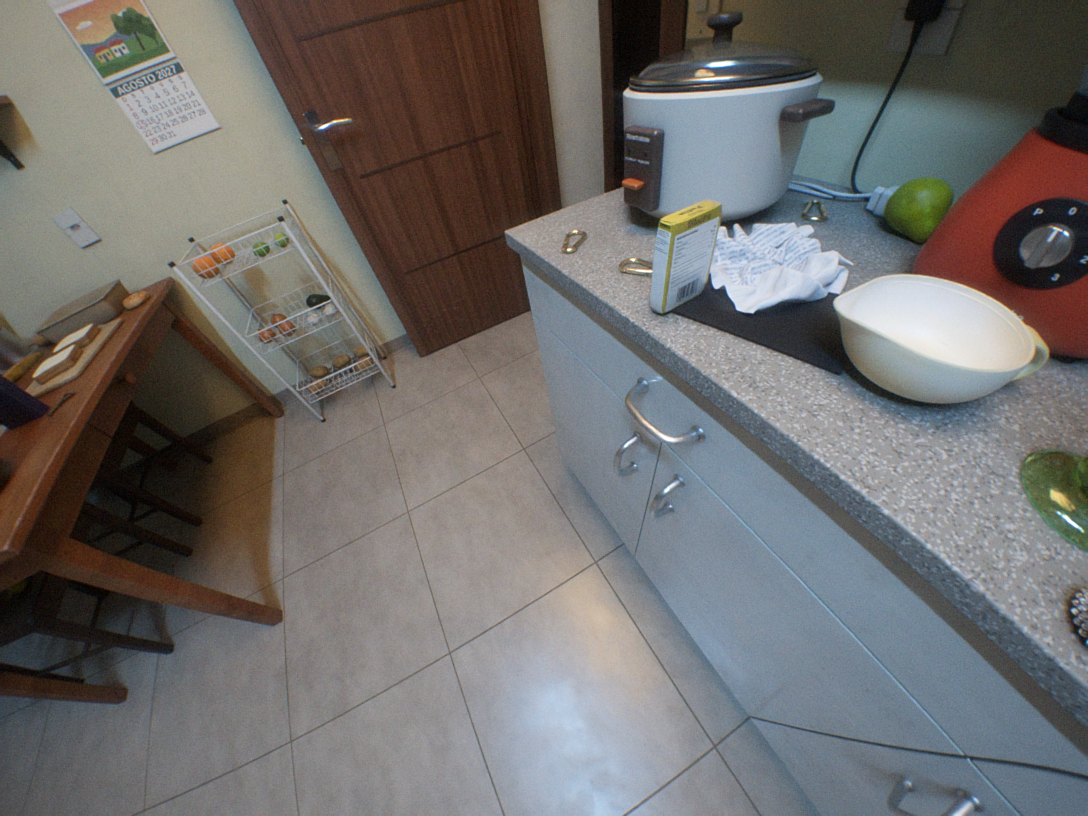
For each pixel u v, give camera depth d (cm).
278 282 141.9
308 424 161.6
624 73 227.0
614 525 93.0
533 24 113.9
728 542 42.4
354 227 128.3
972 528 18.1
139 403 141.8
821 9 42.5
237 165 112.4
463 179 134.4
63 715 87.8
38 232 94.2
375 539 116.3
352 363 167.6
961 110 35.5
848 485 21.8
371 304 167.4
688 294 36.1
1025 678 15.7
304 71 94.5
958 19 31.0
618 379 49.9
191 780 75.5
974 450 21.1
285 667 92.9
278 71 91.8
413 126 116.0
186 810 70.8
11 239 91.1
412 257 145.4
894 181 45.8
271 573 113.6
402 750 76.8
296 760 77.4
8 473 56.2
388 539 115.5
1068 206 19.5
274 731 82.2
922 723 24.3
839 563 27.0
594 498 99.7
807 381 27.7
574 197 182.3
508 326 185.9
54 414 67.7
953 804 21.7
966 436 21.8
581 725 75.3
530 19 112.6
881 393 25.6
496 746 75.1
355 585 106.6
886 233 40.4
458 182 134.3
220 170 110.8
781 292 32.1
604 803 65.3
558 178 156.2
